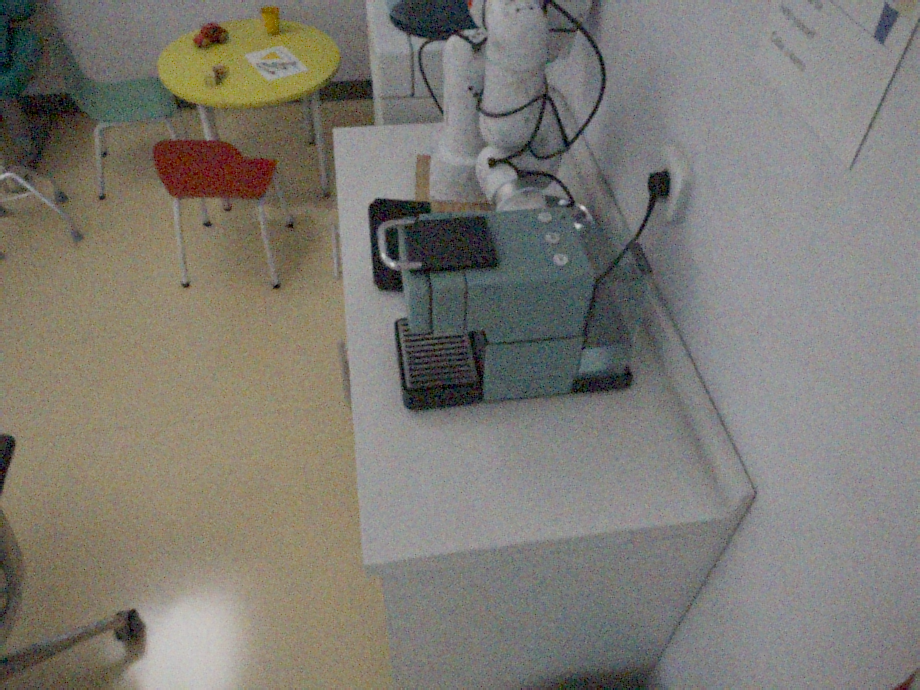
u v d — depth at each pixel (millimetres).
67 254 2591
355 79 3304
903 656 679
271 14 2656
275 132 3161
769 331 853
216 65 2486
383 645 1714
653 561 1008
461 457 993
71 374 2227
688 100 1000
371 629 1738
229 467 2025
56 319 2379
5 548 1215
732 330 939
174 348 2312
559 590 1028
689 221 1030
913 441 641
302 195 2867
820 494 784
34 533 1874
